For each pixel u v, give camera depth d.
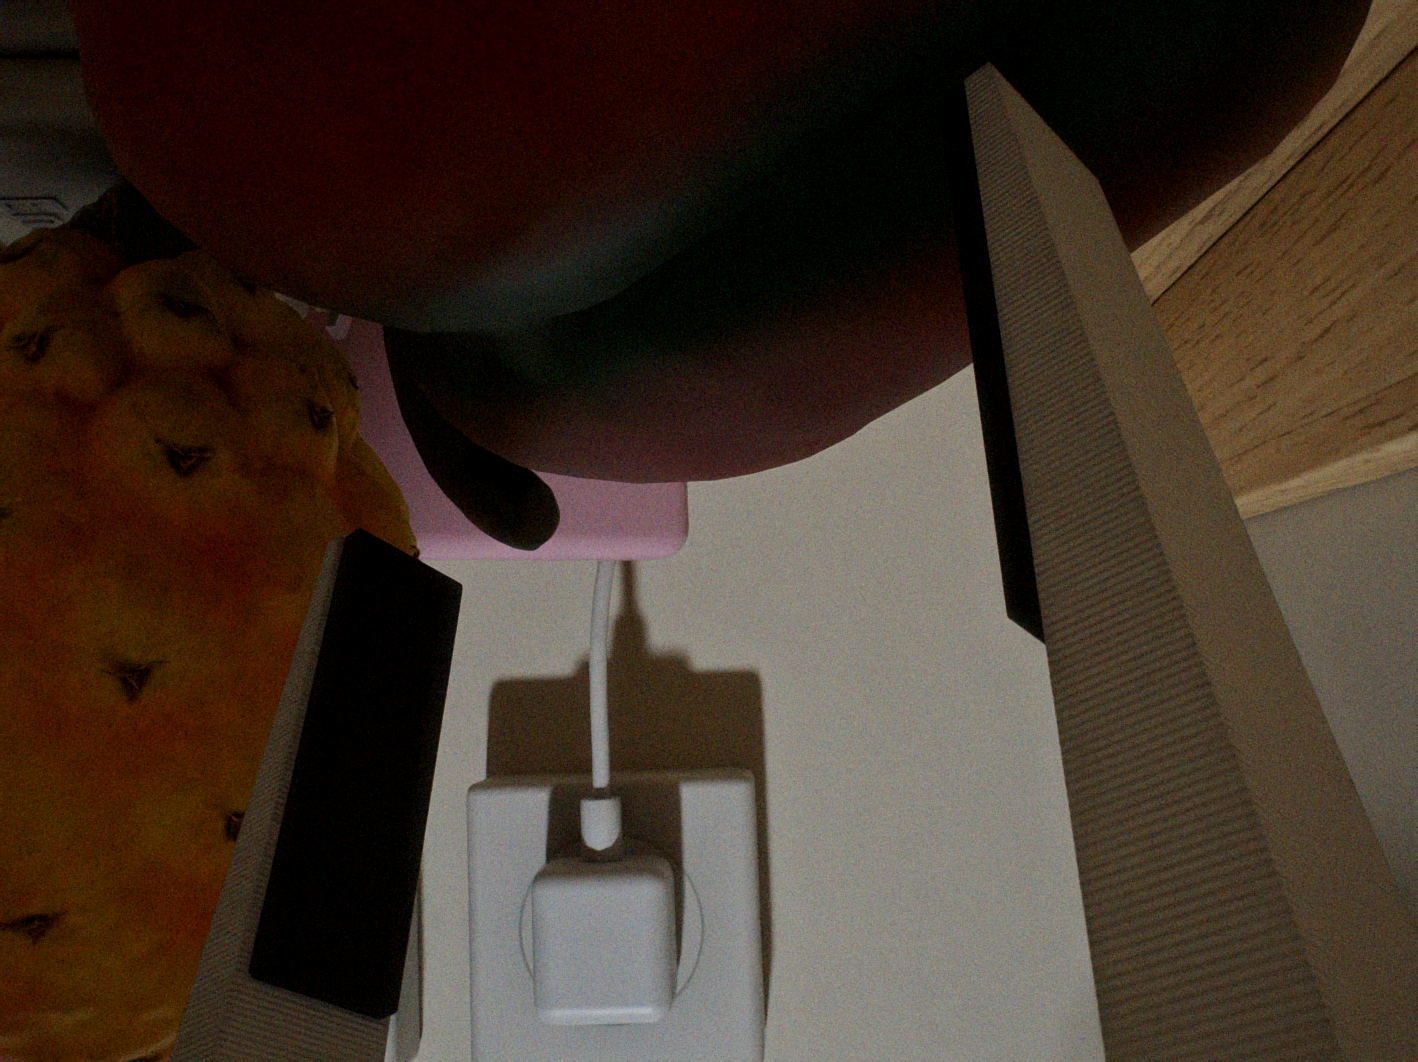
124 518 0.152
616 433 0.110
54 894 0.147
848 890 0.420
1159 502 0.053
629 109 0.079
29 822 0.145
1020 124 0.070
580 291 0.097
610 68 0.077
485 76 0.079
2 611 0.146
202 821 0.152
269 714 0.157
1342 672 0.309
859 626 0.427
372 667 0.098
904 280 0.092
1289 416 0.285
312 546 0.164
